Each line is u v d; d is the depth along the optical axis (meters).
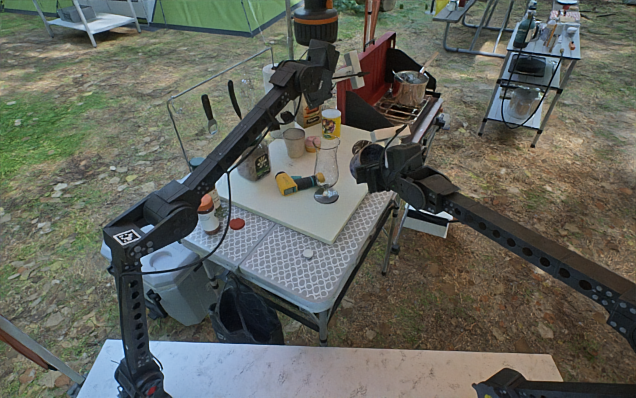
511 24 5.226
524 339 1.535
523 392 0.609
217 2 5.144
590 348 1.498
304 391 0.826
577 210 2.145
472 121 3.026
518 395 0.626
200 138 2.937
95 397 0.829
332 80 0.846
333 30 1.252
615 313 0.403
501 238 0.542
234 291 1.119
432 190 0.635
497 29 5.002
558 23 2.269
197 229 1.019
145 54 4.644
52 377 1.468
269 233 0.998
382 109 1.763
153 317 1.577
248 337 1.017
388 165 0.750
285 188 1.068
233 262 0.921
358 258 0.947
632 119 2.972
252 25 5.130
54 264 1.935
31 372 1.485
